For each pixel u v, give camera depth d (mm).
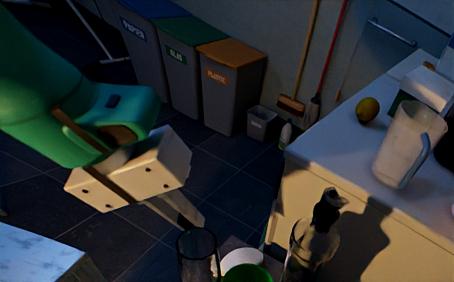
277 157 2202
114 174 294
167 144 305
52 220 1331
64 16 2224
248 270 491
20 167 1422
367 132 570
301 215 552
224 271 545
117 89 261
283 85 2090
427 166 580
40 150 248
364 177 481
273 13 1736
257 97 2165
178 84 1915
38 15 2113
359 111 555
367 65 1792
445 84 649
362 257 575
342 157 490
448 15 1451
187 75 1832
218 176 1891
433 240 482
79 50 2077
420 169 563
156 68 1881
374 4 1529
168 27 1655
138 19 1669
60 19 2186
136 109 250
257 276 501
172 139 315
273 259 627
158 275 1396
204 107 1988
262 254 596
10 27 208
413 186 519
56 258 448
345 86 1948
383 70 1783
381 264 570
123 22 1719
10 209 1294
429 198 517
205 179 1838
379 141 566
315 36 1759
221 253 589
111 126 242
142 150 298
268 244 657
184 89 1929
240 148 2116
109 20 2187
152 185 318
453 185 578
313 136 496
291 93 2119
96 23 2232
